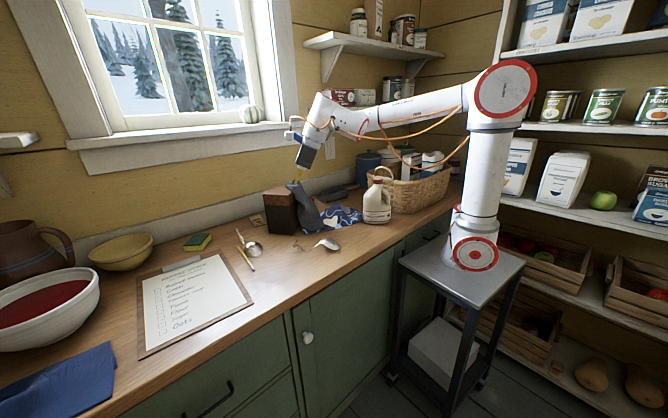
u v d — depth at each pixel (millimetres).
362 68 1281
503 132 571
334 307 812
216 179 949
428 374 1079
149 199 824
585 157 913
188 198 903
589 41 778
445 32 1384
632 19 914
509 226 1391
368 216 938
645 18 893
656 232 792
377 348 1135
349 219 988
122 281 683
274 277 678
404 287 986
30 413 382
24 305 516
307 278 669
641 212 847
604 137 1053
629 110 982
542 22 885
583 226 1188
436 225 1191
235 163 981
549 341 1165
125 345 497
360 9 1013
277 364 703
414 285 1219
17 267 549
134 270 728
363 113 810
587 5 795
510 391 1208
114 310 585
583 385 1106
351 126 742
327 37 912
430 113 729
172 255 796
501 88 530
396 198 998
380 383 1262
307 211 887
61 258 627
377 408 1159
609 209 941
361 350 1032
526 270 1130
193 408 555
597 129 822
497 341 1063
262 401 704
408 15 1201
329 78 1163
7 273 541
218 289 634
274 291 627
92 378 432
